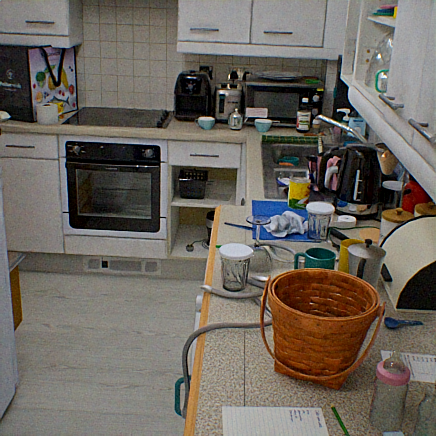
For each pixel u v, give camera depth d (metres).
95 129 3.343
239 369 1.316
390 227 1.858
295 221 2.031
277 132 3.426
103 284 3.611
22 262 3.716
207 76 3.578
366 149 2.117
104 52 3.779
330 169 2.381
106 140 3.385
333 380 1.254
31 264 3.719
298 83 3.471
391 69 1.541
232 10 3.366
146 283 3.644
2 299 2.398
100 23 3.721
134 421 2.506
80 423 2.483
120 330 3.148
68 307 3.345
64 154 3.423
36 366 2.831
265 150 3.038
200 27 3.404
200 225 4.097
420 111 1.274
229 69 3.777
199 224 4.100
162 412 2.565
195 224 4.101
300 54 3.432
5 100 3.439
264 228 2.065
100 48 3.773
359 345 1.251
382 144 1.980
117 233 3.570
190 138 3.337
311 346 1.231
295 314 1.206
